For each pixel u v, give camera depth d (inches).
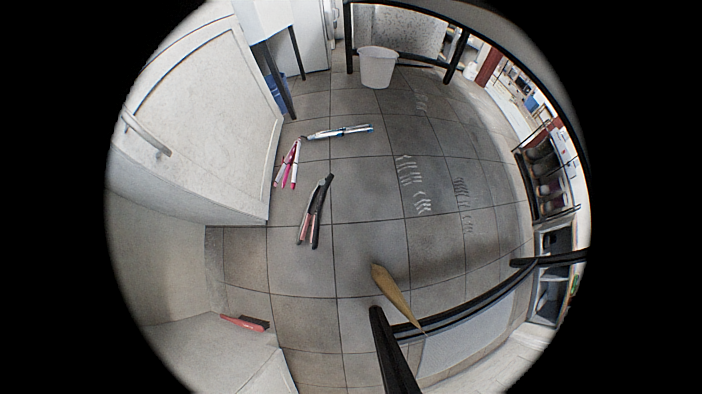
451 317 10.83
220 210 12.77
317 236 21.65
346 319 18.99
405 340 10.59
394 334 10.96
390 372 5.51
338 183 25.20
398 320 18.46
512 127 30.67
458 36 21.93
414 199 23.93
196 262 19.12
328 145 27.50
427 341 16.16
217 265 21.53
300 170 26.23
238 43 7.13
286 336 17.89
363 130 26.89
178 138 5.26
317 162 26.53
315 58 31.37
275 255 22.19
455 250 21.08
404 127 28.35
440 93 32.91
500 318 14.48
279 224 23.62
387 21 19.92
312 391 12.88
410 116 29.37
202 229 22.94
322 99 31.92
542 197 17.85
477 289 18.39
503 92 37.91
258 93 15.69
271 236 23.09
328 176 24.37
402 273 20.75
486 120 30.28
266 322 18.19
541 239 15.35
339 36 50.27
